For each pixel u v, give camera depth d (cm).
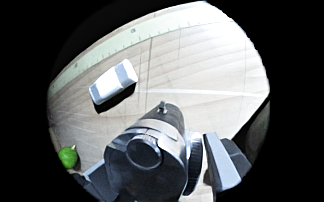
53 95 14.0
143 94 9.5
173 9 7.3
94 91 9.2
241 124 7.8
